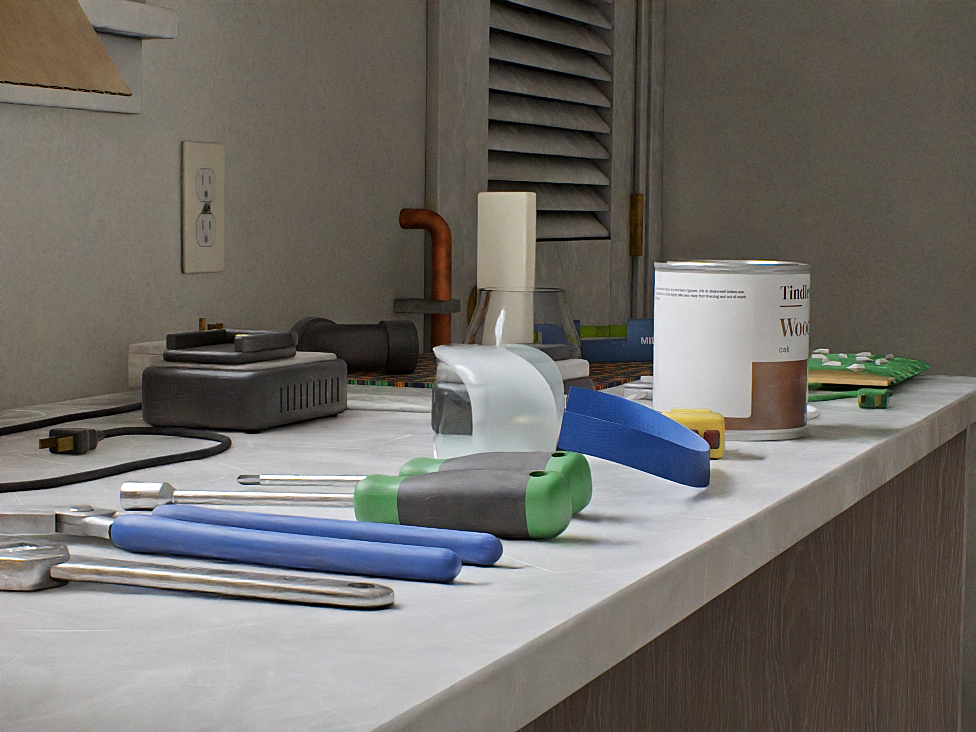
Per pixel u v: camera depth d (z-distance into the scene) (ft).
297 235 6.425
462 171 7.600
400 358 5.900
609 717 6.755
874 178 9.655
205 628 2.438
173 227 5.703
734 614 6.578
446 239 7.107
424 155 7.350
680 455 3.605
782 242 9.834
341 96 6.685
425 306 7.088
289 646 2.344
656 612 2.850
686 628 6.639
